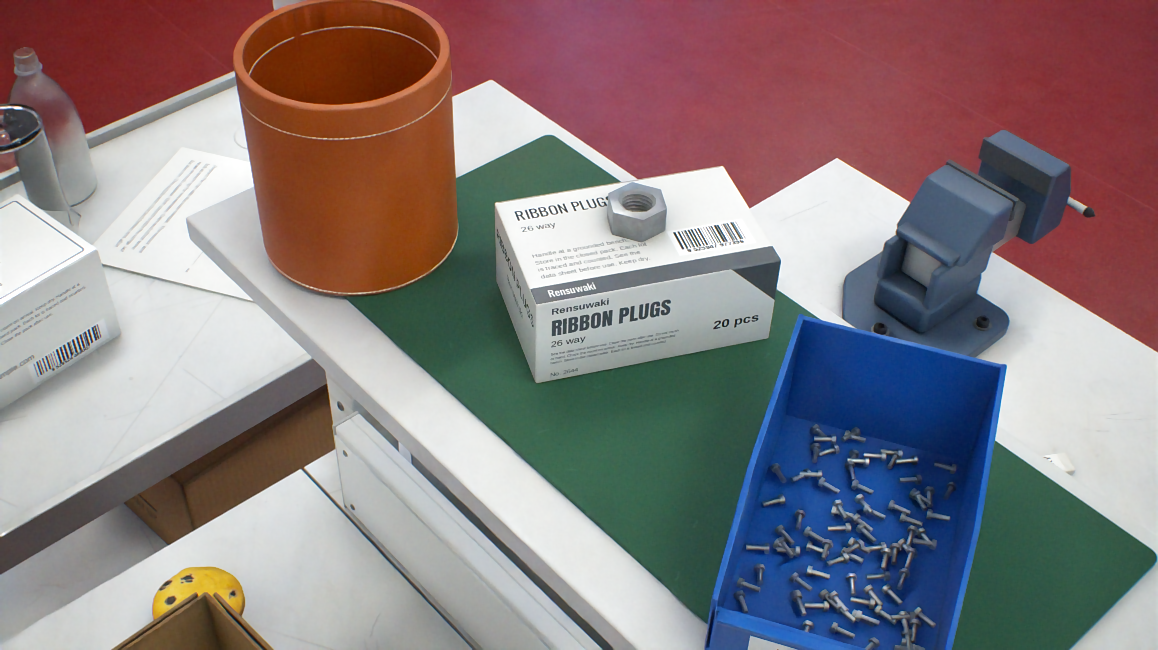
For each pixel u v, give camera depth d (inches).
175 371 51.47
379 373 29.99
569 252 29.30
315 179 29.30
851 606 25.43
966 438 27.72
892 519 26.98
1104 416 48.33
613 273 28.84
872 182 58.06
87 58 127.82
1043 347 50.86
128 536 62.24
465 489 27.82
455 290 31.85
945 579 25.94
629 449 28.38
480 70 127.98
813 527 26.78
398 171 29.59
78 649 40.20
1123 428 47.93
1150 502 45.47
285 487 44.96
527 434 28.61
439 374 29.83
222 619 34.96
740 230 30.01
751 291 29.69
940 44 133.69
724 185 31.18
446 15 135.09
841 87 127.55
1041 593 25.96
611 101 124.78
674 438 28.64
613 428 28.80
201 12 134.37
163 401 50.32
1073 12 139.07
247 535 43.47
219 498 58.07
